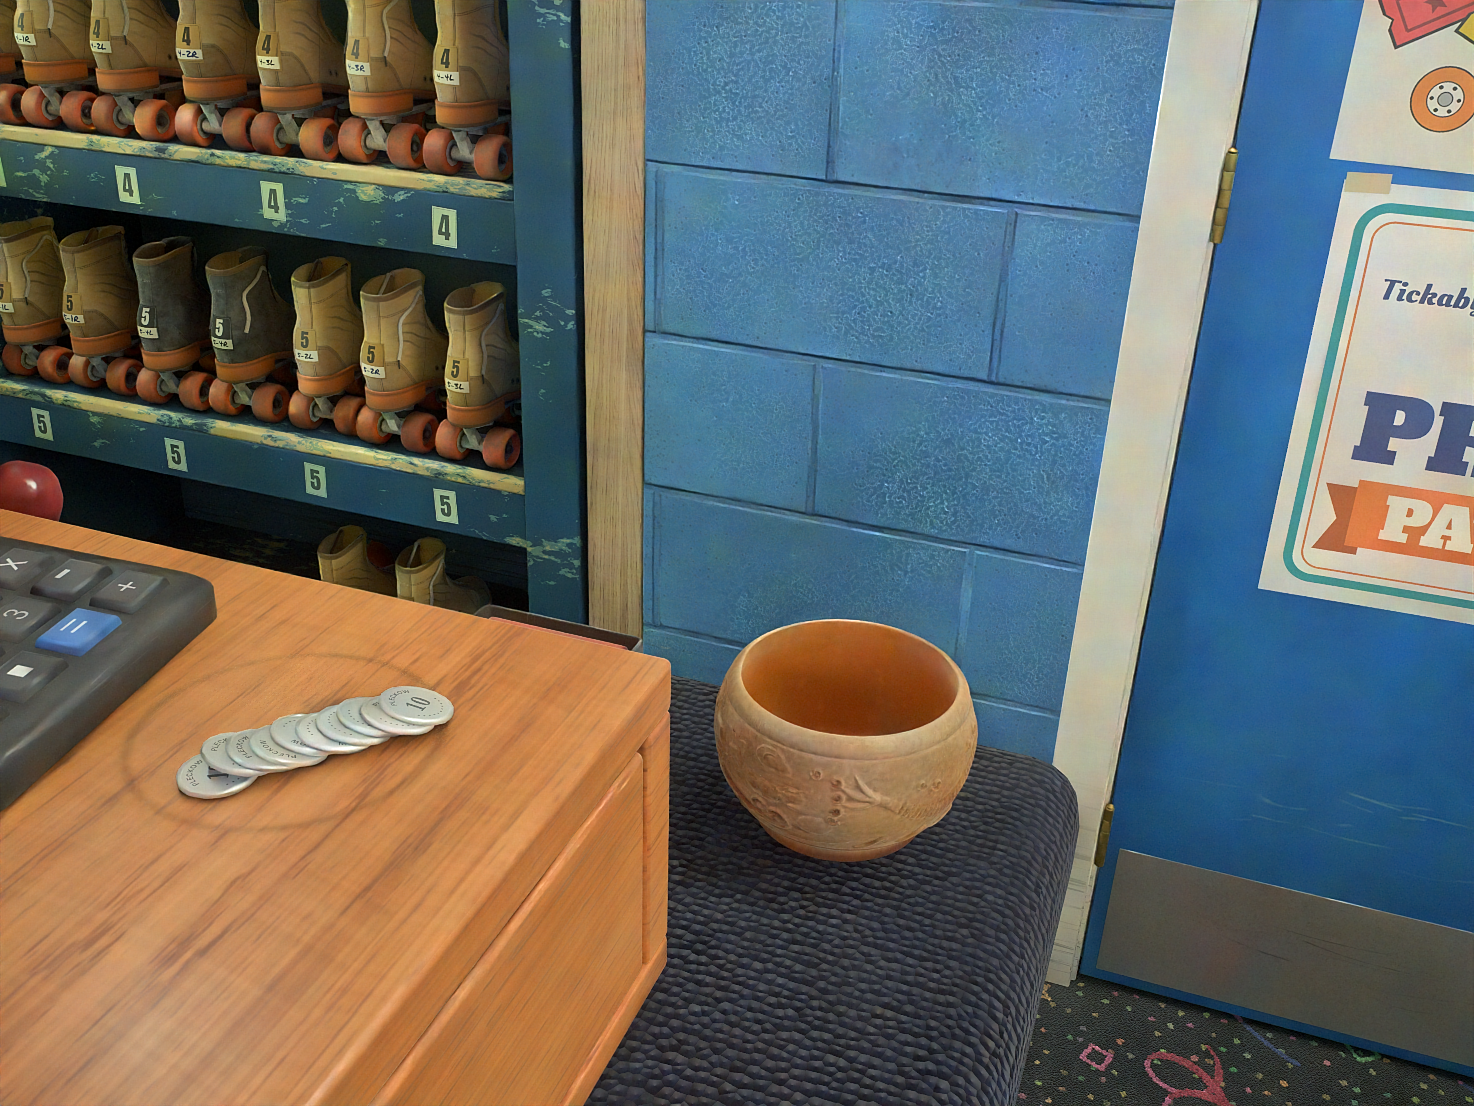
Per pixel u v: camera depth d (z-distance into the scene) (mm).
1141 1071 1742
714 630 1848
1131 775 1723
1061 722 1705
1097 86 1409
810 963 423
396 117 1809
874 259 1564
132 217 2374
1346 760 1617
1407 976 1704
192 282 2046
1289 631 1577
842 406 1652
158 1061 244
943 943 432
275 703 345
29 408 2119
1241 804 1687
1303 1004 1772
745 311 1645
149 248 2014
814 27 1482
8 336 2104
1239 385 1484
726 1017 402
